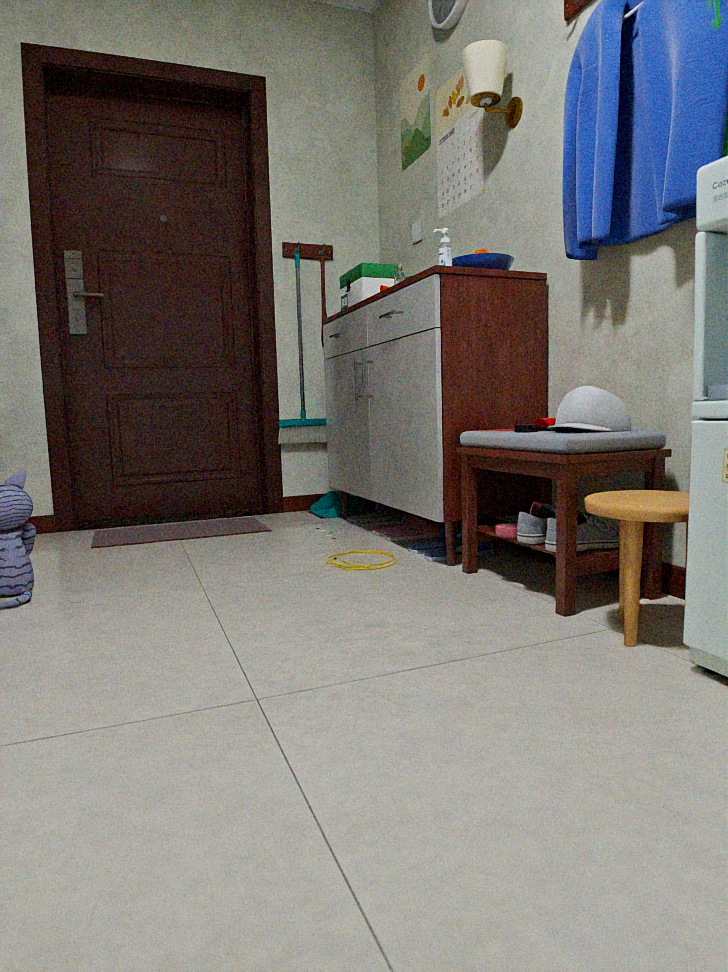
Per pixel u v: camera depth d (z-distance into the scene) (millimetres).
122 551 2331
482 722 981
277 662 1247
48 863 682
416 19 2646
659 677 1118
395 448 2168
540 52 1916
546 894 621
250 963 550
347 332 2532
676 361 1541
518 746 907
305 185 3030
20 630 1469
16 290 2620
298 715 1023
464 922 590
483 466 1761
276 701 1076
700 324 1052
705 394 1066
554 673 1154
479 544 2111
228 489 3215
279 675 1184
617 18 1505
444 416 1872
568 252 1709
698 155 1307
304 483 3187
